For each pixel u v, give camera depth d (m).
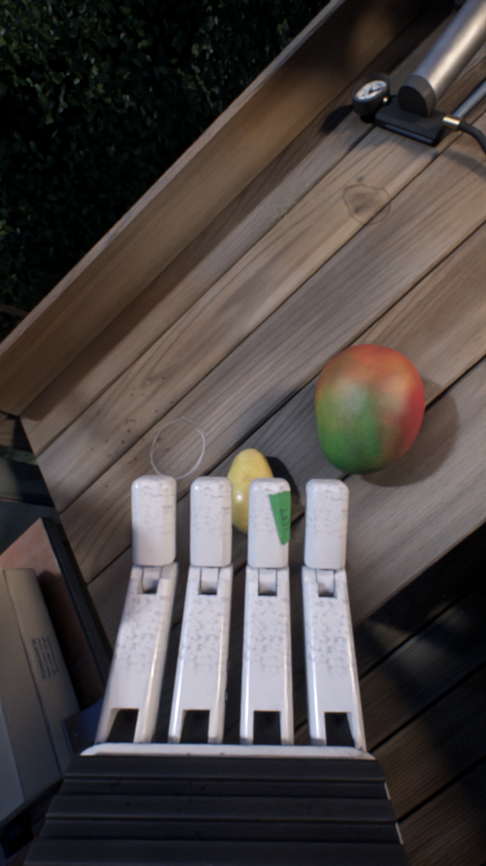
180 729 0.097
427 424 0.350
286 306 0.452
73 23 1.723
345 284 0.429
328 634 0.111
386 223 0.432
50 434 0.548
